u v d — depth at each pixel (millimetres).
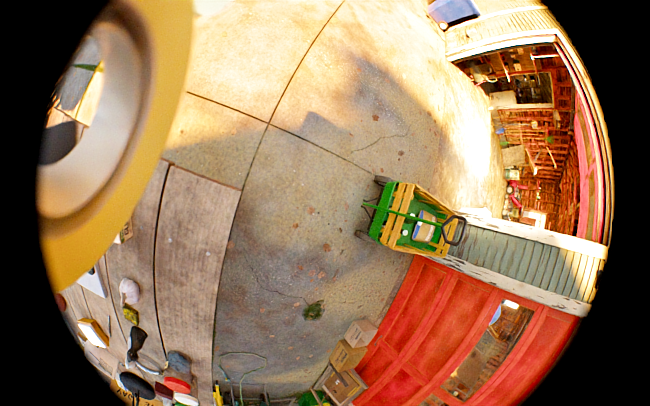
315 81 1118
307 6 970
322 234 1287
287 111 1071
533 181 3852
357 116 1295
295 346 1320
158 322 221
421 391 855
